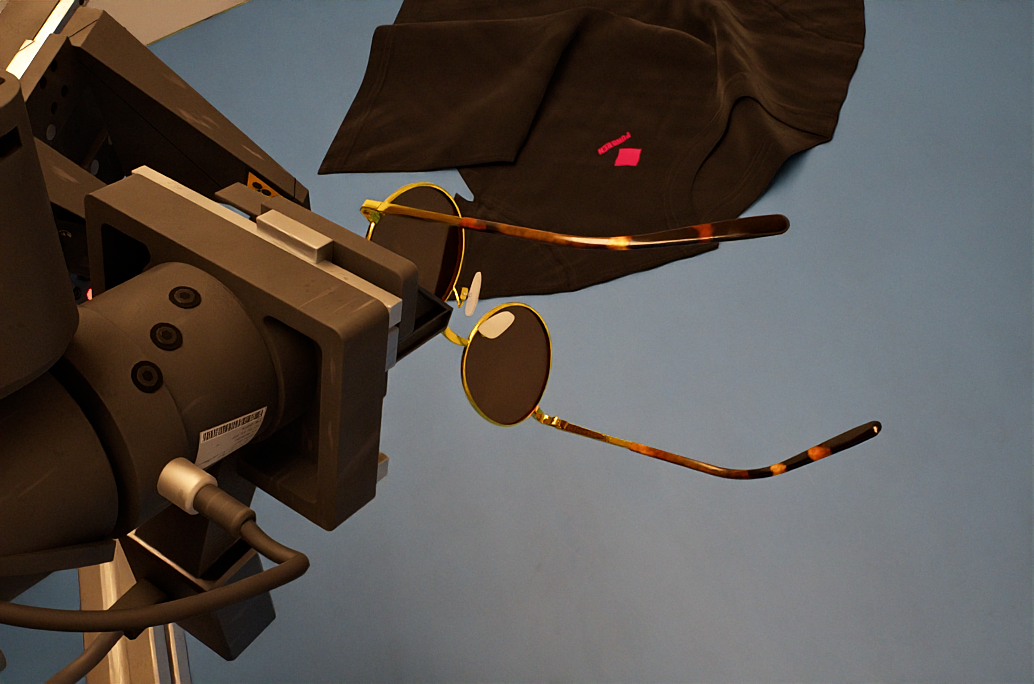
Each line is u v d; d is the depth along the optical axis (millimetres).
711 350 697
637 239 352
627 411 688
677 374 694
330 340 324
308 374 351
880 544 601
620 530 644
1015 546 581
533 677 608
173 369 318
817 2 845
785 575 605
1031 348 643
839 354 673
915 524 602
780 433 653
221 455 339
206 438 327
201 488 311
